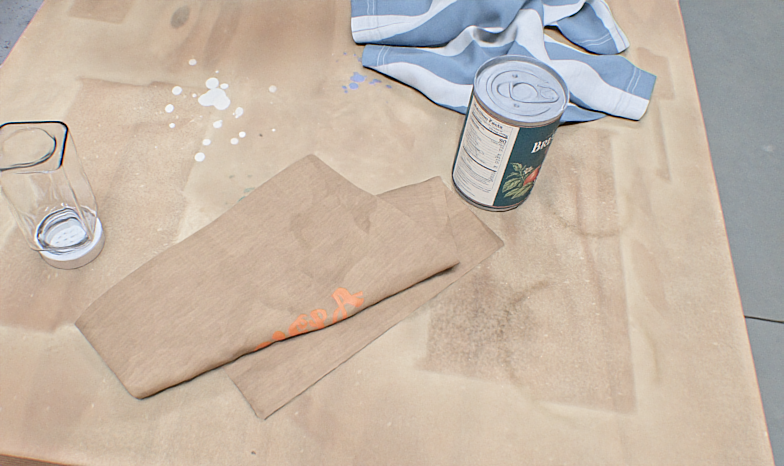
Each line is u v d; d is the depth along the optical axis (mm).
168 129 585
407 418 454
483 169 523
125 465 424
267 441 438
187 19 669
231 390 456
